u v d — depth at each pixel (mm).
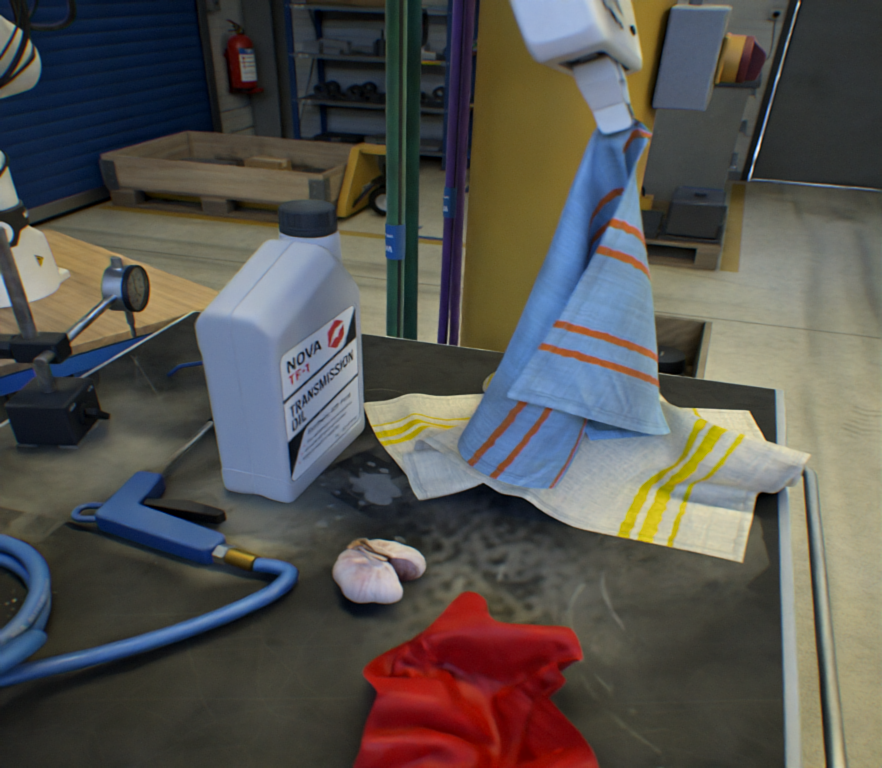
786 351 3023
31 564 551
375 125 5924
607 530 631
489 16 998
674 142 4306
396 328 1212
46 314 1005
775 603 565
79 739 452
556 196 1075
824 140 5247
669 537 625
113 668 498
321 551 602
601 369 556
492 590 569
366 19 5493
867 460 2357
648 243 3815
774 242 4242
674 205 3724
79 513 620
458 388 839
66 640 517
